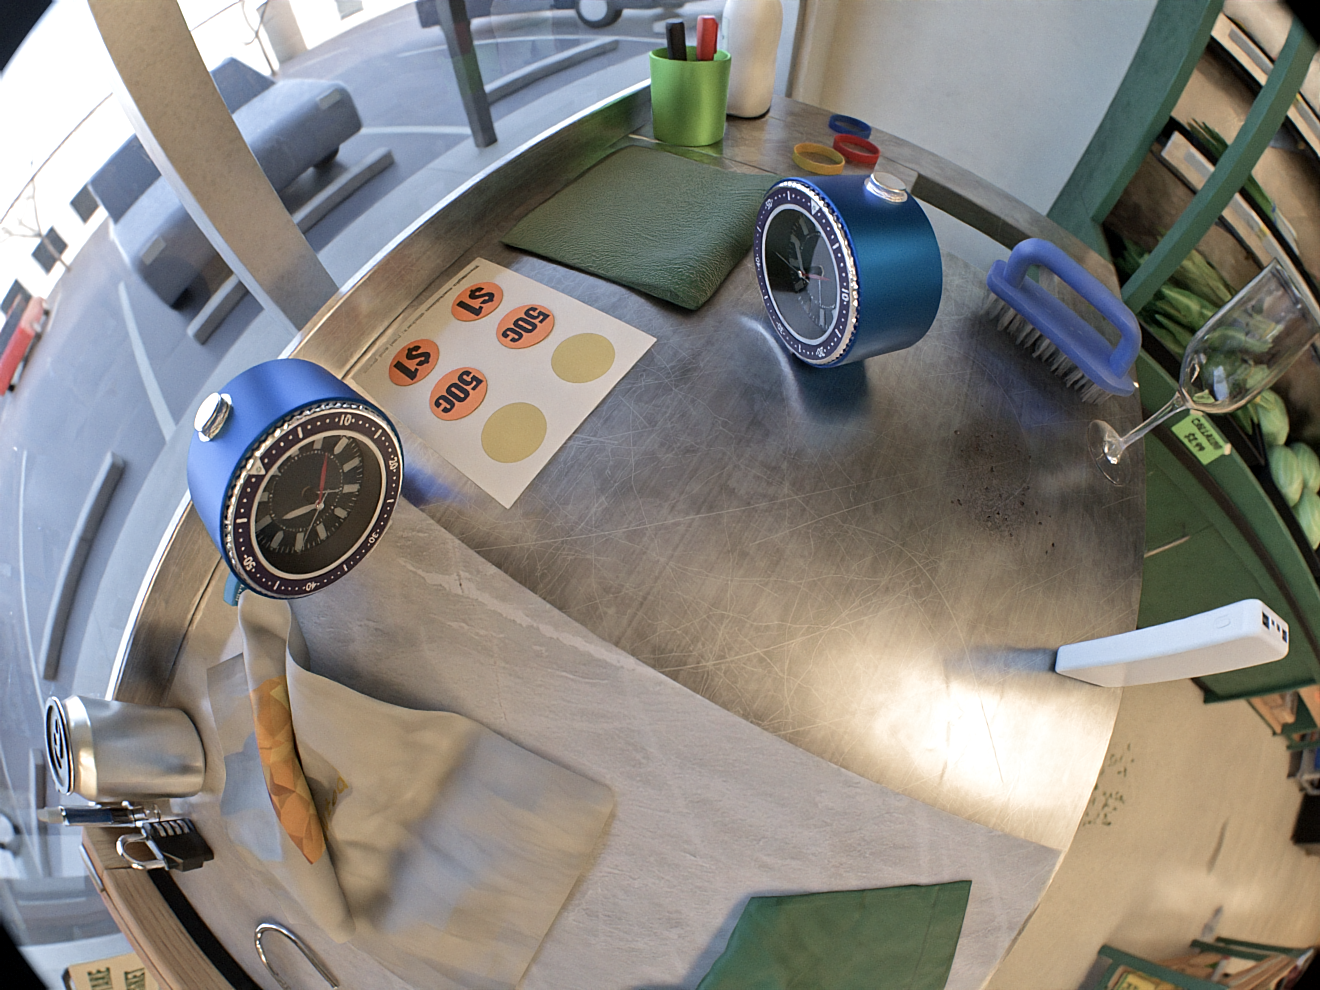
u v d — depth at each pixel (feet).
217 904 0.399
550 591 0.729
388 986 0.413
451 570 0.734
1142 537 0.750
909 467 0.812
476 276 1.001
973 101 2.247
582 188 1.104
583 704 0.659
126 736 0.349
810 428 0.840
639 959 0.491
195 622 0.672
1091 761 0.574
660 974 0.478
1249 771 2.097
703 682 0.678
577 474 0.805
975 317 0.974
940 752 0.619
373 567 0.733
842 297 0.643
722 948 0.499
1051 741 0.604
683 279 0.923
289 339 4.756
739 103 1.290
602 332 0.920
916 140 2.896
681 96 1.063
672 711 0.657
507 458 0.813
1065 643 0.674
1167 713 2.863
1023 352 0.939
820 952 0.475
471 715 0.647
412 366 0.895
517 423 0.840
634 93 1.161
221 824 0.498
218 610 0.683
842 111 3.035
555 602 0.723
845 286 0.623
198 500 0.434
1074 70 1.407
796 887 0.541
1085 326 0.844
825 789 0.605
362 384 0.887
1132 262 1.926
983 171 2.750
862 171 1.227
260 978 0.331
